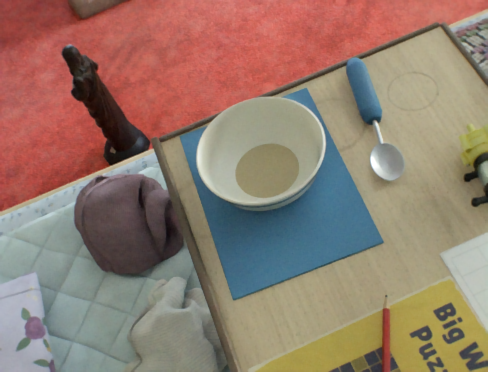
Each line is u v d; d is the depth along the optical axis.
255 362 0.718
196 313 1.079
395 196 0.787
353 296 0.734
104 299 1.181
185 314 1.069
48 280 1.225
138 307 1.160
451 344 0.678
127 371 1.086
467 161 0.766
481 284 0.710
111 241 1.179
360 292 0.735
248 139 0.849
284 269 0.765
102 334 1.147
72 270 1.226
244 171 0.833
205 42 2.331
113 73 2.343
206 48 2.315
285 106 0.822
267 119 0.844
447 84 0.856
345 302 0.732
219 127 0.829
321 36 2.236
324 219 0.788
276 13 2.335
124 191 1.196
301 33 2.262
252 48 2.271
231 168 0.835
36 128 2.281
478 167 0.755
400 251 0.750
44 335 1.112
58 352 1.146
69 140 2.222
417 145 0.818
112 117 1.981
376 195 0.793
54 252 1.254
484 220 0.749
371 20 2.229
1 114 2.349
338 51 2.187
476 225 0.748
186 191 0.851
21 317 1.112
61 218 1.290
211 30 2.356
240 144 0.847
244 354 0.725
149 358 1.092
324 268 0.758
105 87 1.937
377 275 0.741
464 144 0.764
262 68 2.216
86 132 2.226
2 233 1.308
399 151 0.809
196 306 1.085
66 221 1.284
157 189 1.238
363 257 0.756
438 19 2.172
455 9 2.180
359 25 2.228
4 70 2.465
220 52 2.292
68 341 1.153
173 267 1.187
